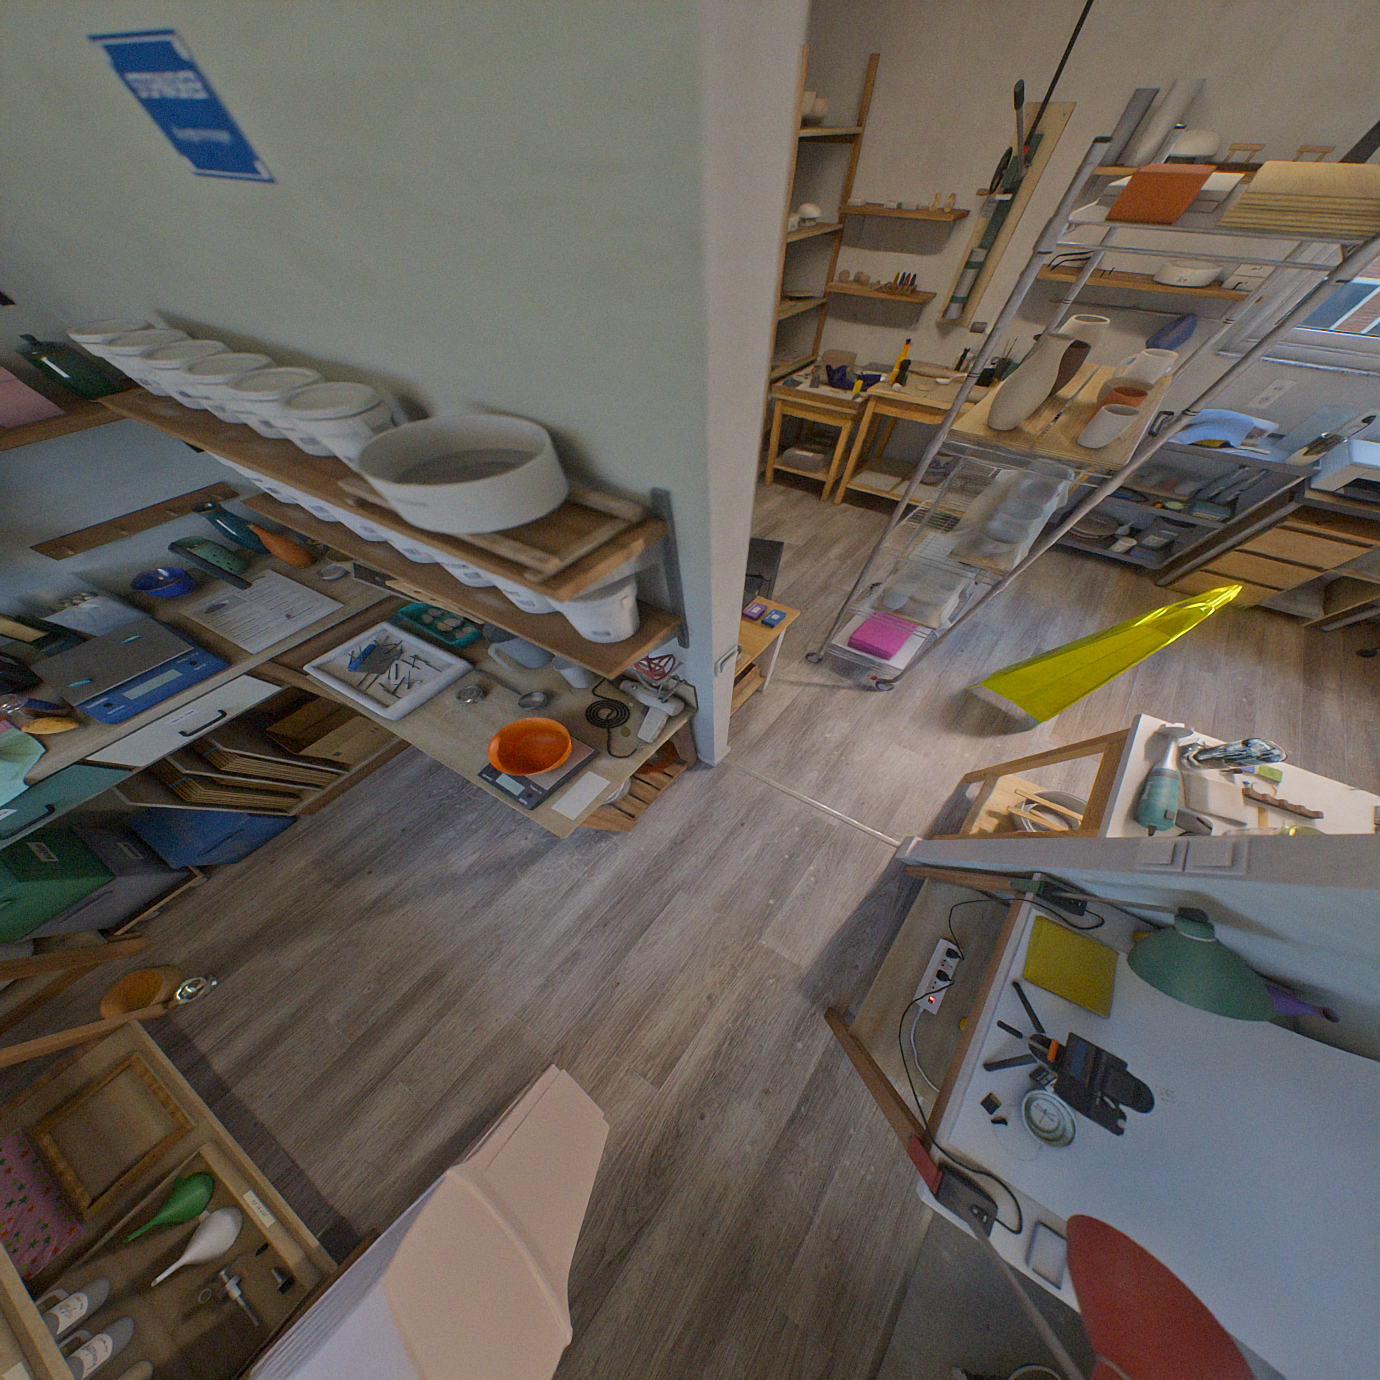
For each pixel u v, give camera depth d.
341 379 0.570
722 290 0.275
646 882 1.570
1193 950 0.610
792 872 1.592
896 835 1.673
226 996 1.367
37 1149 1.083
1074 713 2.009
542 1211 0.849
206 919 1.495
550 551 0.442
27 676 1.038
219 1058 1.279
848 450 3.136
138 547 1.217
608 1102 1.225
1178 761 0.987
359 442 0.486
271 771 1.446
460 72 0.231
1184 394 2.101
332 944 1.452
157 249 0.515
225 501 1.295
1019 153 1.593
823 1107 1.220
